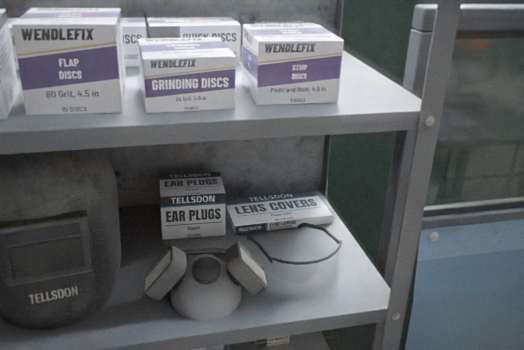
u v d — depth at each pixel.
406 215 0.855
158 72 0.716
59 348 0.826
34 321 0.840
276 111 0.760
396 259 0.889
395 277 0.905
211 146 1.214
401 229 0.865
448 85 1.693
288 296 0.957
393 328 0.955
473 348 1.237
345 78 0.928
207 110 0.754
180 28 0.944
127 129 0.694
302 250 1.090
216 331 0.871
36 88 0.701
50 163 0.777
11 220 0.751
